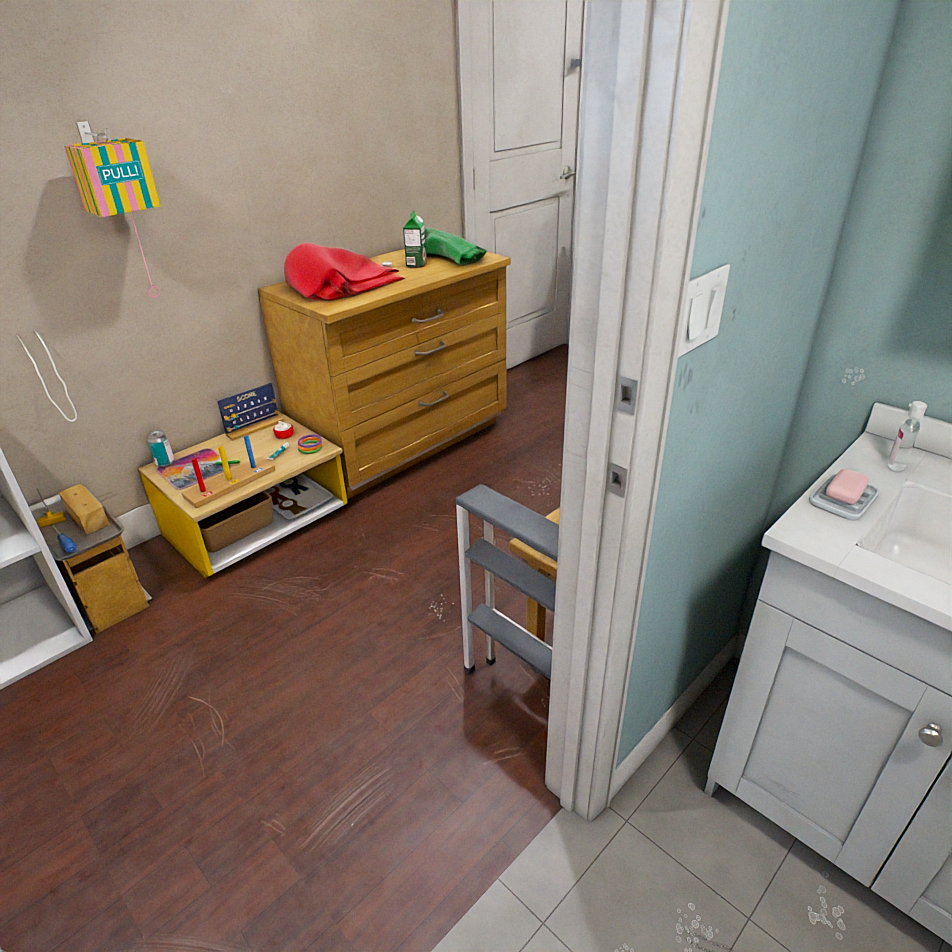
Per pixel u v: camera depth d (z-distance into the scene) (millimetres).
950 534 1262
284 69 2240
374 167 2628
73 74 1837
